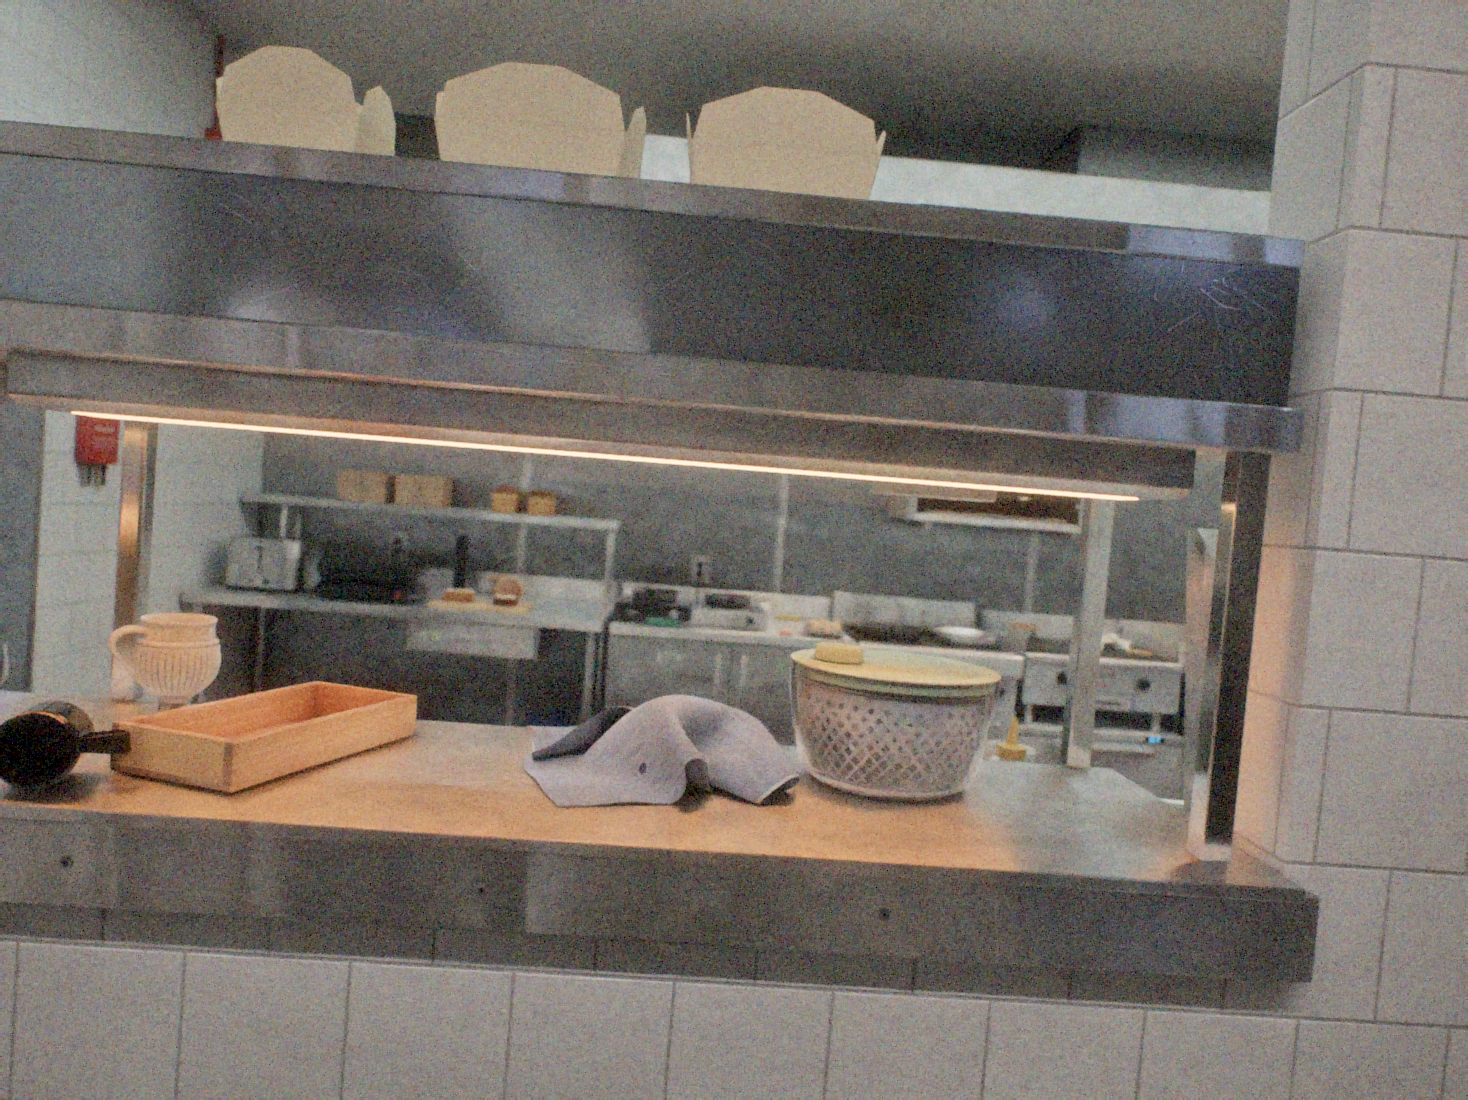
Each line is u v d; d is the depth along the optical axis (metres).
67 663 3.276
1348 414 1.017
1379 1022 1.045
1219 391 1.046
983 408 1.005
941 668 1.265
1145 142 4.140
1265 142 4.158
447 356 0.983
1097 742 4.074
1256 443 1.017
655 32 3.619
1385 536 1.023
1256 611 1.119
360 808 1.007
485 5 3.518
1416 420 1.020
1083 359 1.040
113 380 1.020
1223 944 1.012
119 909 0.992
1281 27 3.241
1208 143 4.150
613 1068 1.017
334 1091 1.008
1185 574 4.838
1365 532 1.022
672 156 3.600
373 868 0.978
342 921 0.979
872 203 1.020
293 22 3.770
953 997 1.027
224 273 1.005
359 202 1.006
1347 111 1.026
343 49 3.973
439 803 1.042
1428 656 1.030
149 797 0.989
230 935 0.997
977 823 1.122
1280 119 1.147
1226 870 1.028
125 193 0.998
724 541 4.750
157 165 0.995
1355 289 1.012
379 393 1.030
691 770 1.128
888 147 4.558
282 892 0.975
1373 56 1.002
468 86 1.069
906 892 0.998
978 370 1.036
